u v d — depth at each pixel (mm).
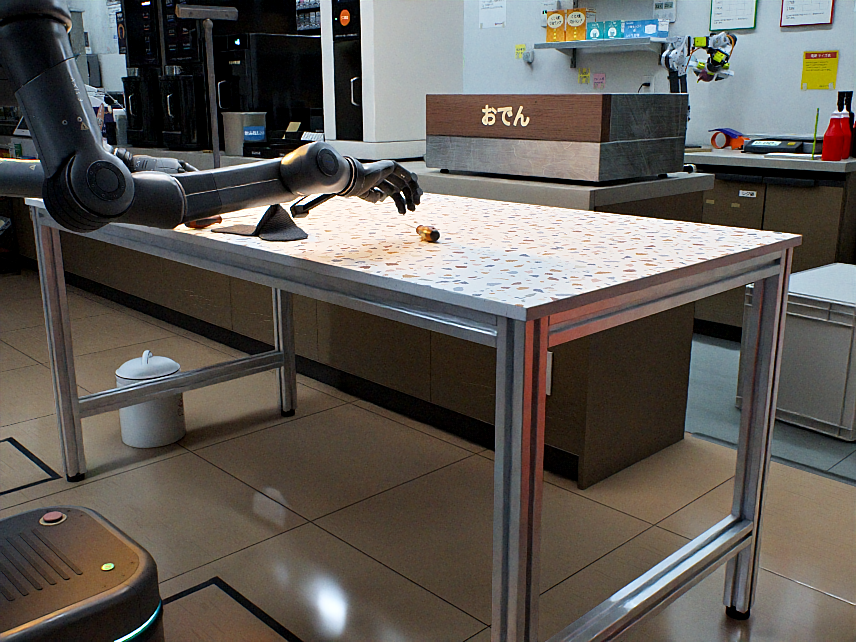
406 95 2892
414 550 1990
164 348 3588
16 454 2532
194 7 2346
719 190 3506
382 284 1210
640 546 2003
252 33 3352
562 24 4433
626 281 1166
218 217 1666
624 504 2208
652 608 1427
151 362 2578
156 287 3936
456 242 1479
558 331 1097
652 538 2039
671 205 2329
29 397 3010
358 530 2082
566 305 1079
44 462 2476
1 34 1045
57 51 1064
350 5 2803
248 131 3239
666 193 2300
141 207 1127
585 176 2137
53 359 2270
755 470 1632
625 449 2401
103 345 3634
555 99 2161
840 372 2578
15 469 2430
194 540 2038
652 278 1211
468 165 2419
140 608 1412
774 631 1685
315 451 2545
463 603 1782
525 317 1028
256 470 2417
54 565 1456
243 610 1760
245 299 3378
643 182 2234
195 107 3514
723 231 1585
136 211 1126
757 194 3393
